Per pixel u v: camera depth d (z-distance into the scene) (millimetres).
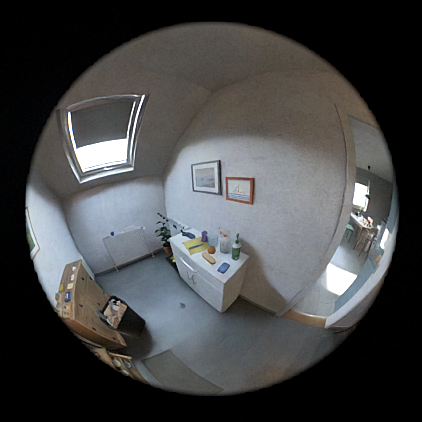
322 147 327
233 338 570
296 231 578
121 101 373
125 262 1459
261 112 508
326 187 380
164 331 608
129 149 1012
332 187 348
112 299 532
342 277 654
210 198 1098
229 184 876
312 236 493
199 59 225
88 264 910
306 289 500
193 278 1037
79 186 727
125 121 616
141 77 251
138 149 1033
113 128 585
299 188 515
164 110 711
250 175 738
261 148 617
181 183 1429
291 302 602
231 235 1019
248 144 672
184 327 715
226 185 892
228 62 255
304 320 472
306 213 510
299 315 583
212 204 1099
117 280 1149
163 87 451
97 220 1115
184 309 971
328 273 946
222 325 758
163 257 1951
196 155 1084
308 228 511
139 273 1452
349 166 213
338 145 236
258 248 831
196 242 1130
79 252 778
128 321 425
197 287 1058
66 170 370
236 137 717
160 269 1635
